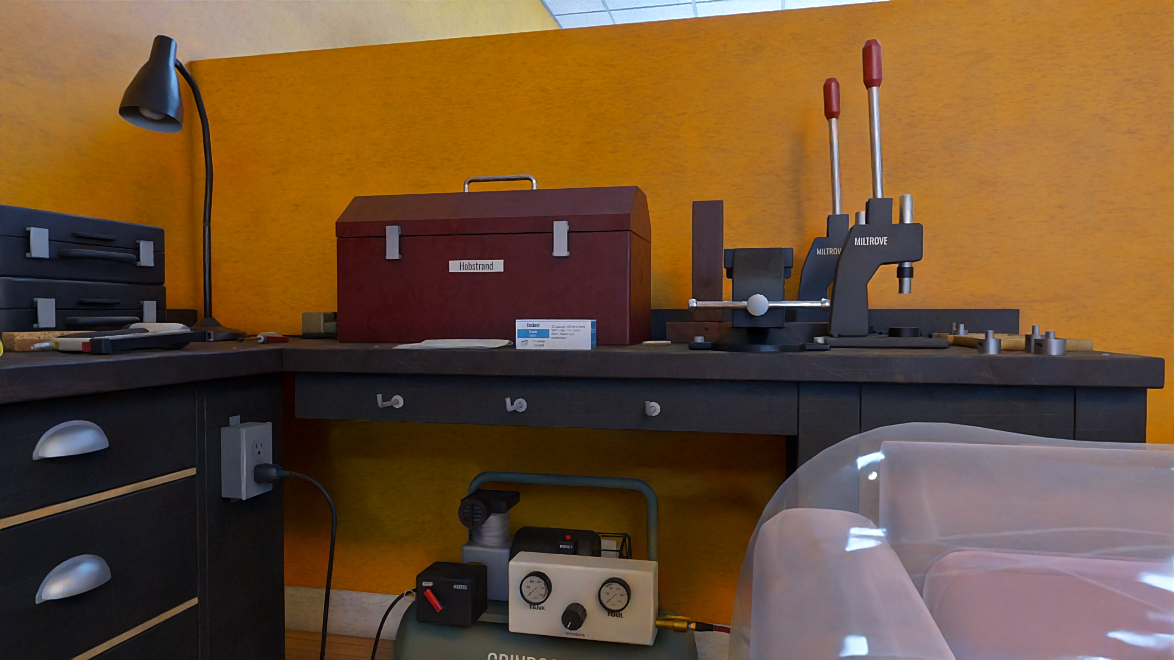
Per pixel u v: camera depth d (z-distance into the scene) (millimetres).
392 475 1942
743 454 1743
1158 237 1544
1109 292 1567
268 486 1255
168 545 1103
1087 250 1574
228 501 1227
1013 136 1598
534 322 1246
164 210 1954
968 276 1626
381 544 1954
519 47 1834
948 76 1623
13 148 1559
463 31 3886
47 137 1633
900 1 1640
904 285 1318
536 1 5125
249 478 1208
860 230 1320
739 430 1167
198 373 1111
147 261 1448
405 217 1491
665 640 1384
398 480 1938
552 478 1584
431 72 1886
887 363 1083
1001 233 1609
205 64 2030
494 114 1853
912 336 1304
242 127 2010
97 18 1753
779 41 1699
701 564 1771
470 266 1456
